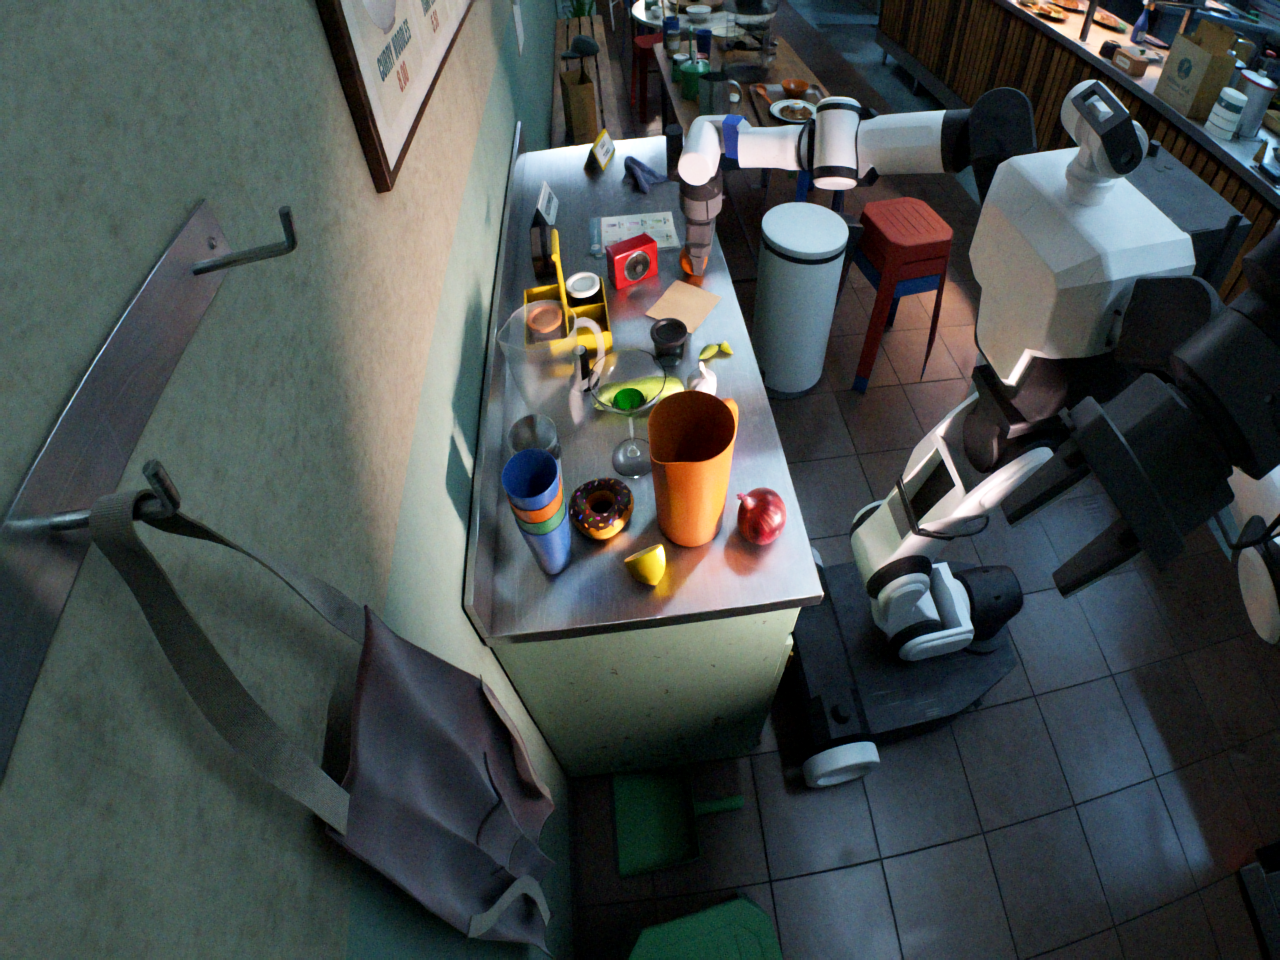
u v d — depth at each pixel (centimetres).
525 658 92.3
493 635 83.7
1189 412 28.3
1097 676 158.7
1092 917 122.6
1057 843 134.3
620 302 125.7
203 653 22.8
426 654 50.3
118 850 20.4
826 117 92.5
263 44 36.9
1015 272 71.0
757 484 96.2
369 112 53.0
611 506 95.5
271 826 31.6
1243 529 42.7
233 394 33.3
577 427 105.7
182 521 22.3
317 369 44.4
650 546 90.8
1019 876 131.2
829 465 211.6
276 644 35.4
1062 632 168.1
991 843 136.9
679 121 213.9
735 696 114.3
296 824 34.2
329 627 42.5
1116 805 137.2
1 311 17.7
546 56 298.5
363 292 54.3
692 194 110.7
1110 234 59.6
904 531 111.8
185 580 27.7
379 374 57.1
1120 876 126.9
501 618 85.1
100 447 22.3
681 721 122.0
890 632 140.0
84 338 22.0
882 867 136.9
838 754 136.5
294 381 40.8
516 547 92.0
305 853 34.6
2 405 17.7
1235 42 174.1
